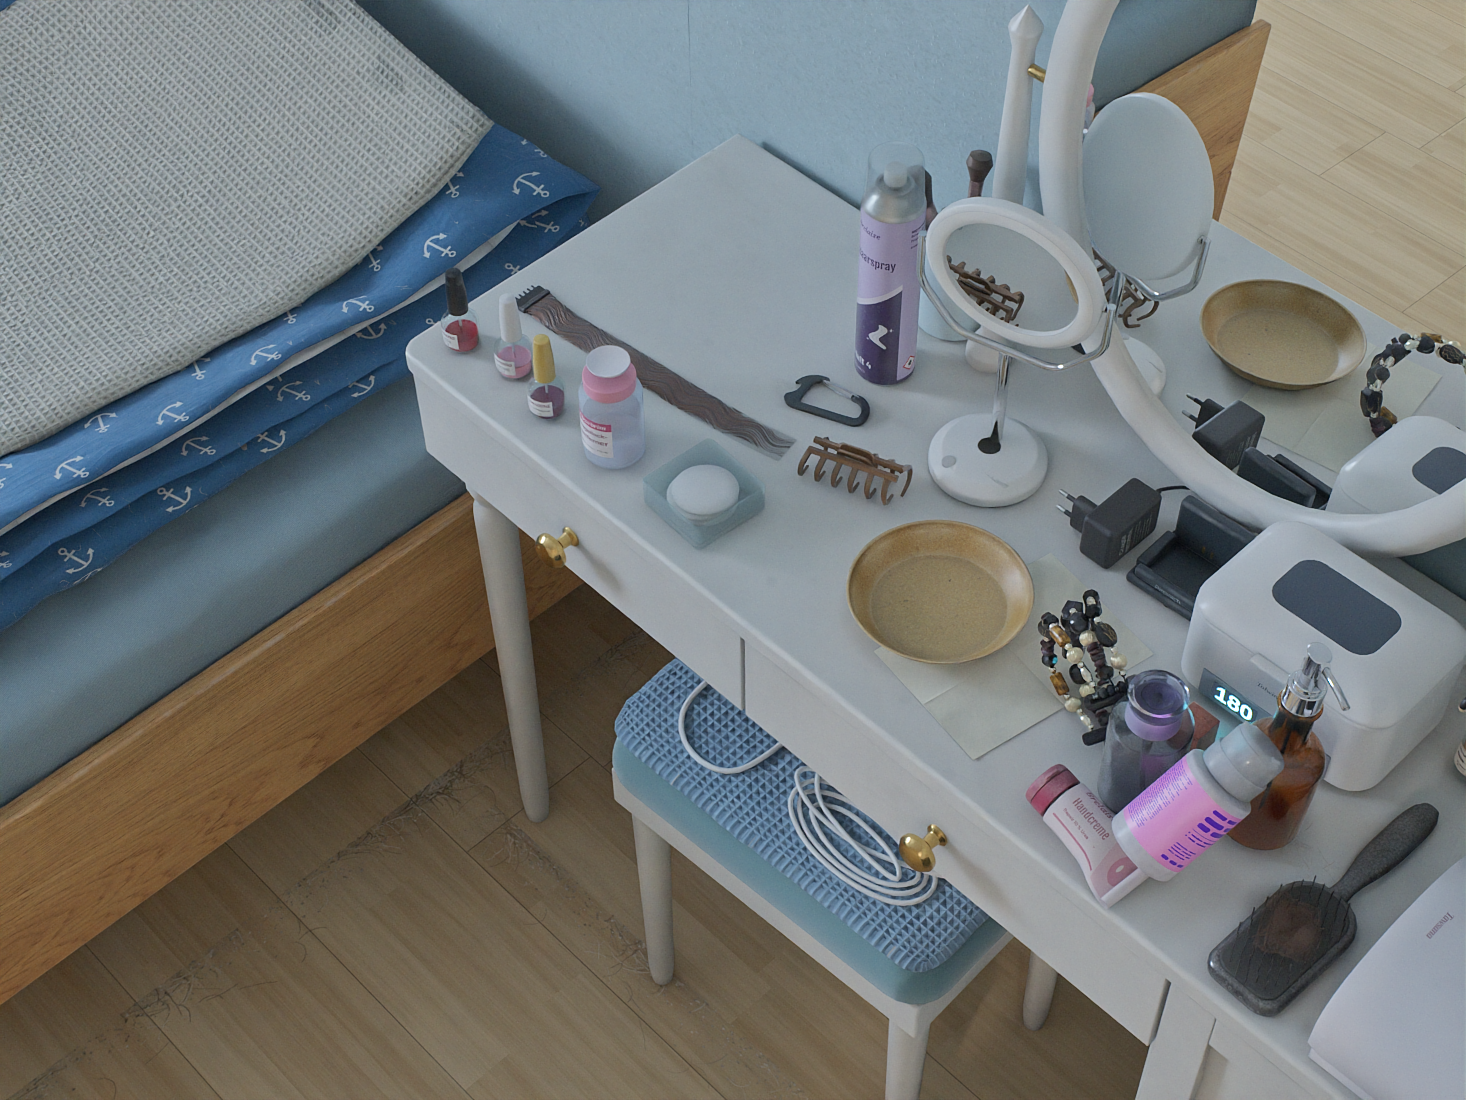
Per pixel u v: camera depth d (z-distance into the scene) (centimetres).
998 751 165.7
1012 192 177.4
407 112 229.4
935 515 181.2
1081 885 158.0
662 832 209.3
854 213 205.9
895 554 177.3
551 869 248.7
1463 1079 140.5
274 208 230.2
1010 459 182.1
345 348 220.2
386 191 226.3
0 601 199.9
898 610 174.2
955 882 172.6
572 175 230.5
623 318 197.3
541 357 184.1
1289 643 158.4
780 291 199.2
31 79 247.8
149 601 207.5
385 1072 232.8
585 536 188.9
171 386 214.1
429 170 225.1
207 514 213.9
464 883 247.8
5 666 202.5
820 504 182.3
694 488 180.5
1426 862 158.6
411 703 238.4
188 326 220.2
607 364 179.0
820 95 203.6
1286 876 158.1
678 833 206.7
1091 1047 232.9
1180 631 172.8
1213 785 150.1
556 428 188.6
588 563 191.6
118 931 244.8
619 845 250.6
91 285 227.2
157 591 208.2
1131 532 175.6
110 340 220.1
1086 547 176.8
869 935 188.8
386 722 237.0
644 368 192.8
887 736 167.0
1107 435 186.7
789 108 208.4
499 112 250.8
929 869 168.6
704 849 202.2
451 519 224.9
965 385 190.9
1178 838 151.3
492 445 193.0
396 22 257.3
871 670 171.0
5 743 199.8
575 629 271.2
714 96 216.6
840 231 204.3
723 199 207.6
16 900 208.9
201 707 212.6
